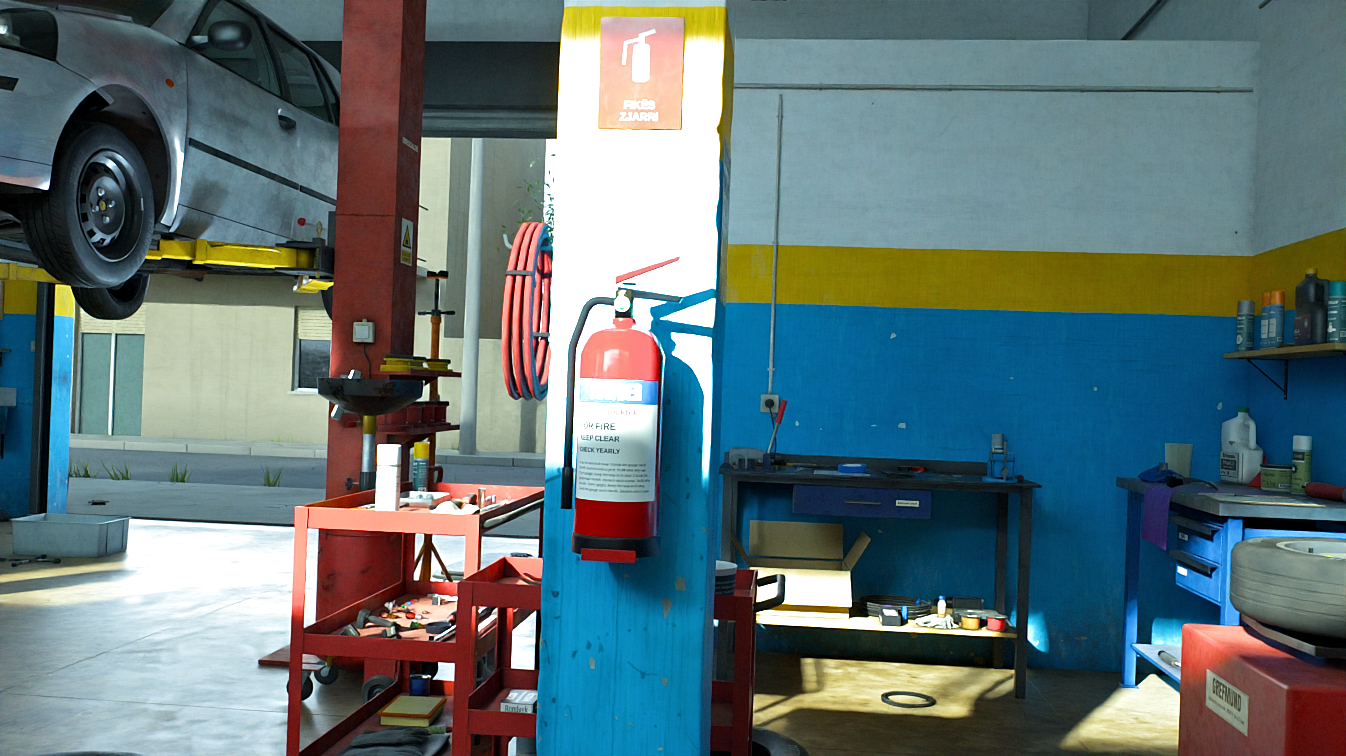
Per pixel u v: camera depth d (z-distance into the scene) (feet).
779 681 15.571
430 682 12.882
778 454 17.020
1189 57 16.785
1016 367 17.003
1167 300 16.787
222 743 12.120
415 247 16.630
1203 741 9.333
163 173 14.504
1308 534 12.441
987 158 17.074
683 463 6.727
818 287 17.317
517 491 12.798
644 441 6.248
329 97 20.686
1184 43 16.794
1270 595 8.495
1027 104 17.020
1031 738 13.342
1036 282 16.984
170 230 14.827
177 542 26.351
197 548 25.555
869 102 17.262
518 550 27.010
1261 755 8.201
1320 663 8.523
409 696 12.294
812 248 17.332
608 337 6.257
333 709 13.509
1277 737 7.948
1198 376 16.732
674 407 6.736
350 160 15.835
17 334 29.609
